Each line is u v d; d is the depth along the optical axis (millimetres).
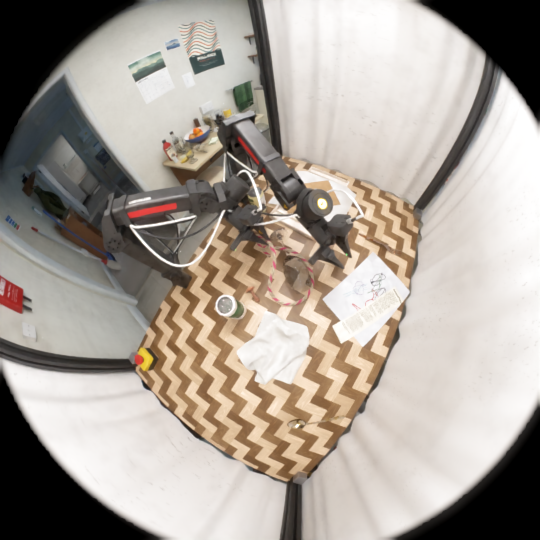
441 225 443
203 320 580
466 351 176
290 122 671
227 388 482
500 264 150
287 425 407
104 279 1377
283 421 425
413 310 471
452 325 256
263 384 482
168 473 174
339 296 567
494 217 180
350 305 551
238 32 697
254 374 497
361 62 286
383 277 573
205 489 180
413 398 251
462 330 220
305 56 348
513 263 114
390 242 623
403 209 679
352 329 519
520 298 82
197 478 210
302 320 551
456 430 88
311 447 372
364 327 517
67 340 393
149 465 166
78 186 2443
